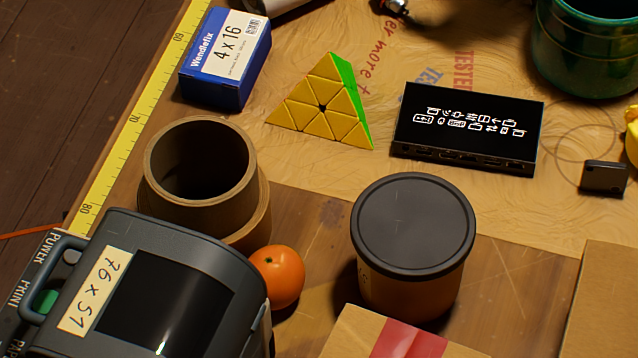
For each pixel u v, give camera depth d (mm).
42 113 2348
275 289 1102
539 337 1122
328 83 1208
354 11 1328
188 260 990
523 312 1135
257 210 1137
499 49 1299
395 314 1117
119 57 2420
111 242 999
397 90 1271
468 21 1320
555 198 1200
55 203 2241
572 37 1205
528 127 1220
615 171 1177
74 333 955
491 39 1306
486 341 1120
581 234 1179
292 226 1185
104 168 1221
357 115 1216
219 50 1251
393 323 1063
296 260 1116
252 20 1272
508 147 1208
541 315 1134
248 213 1123
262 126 1247
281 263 1105
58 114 2347
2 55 2423
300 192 1206
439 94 1242
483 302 1141
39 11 2483
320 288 1149
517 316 1133
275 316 1134
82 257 995
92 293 973
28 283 1046
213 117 1133
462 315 1134
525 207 1195
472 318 1132
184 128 1135
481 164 1214
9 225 2216
